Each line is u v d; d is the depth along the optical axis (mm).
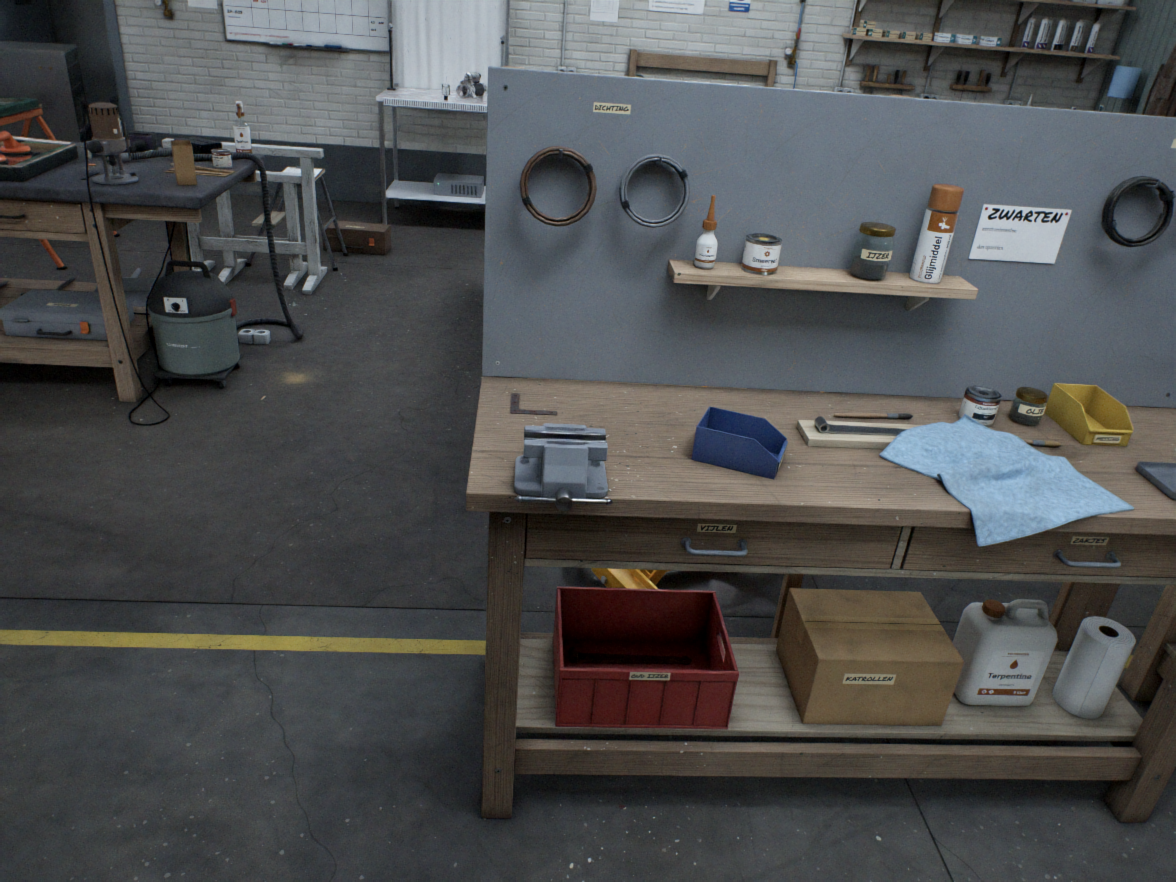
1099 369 2097
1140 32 6619
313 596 2681
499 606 1736
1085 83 7032
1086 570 1772
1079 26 6641
